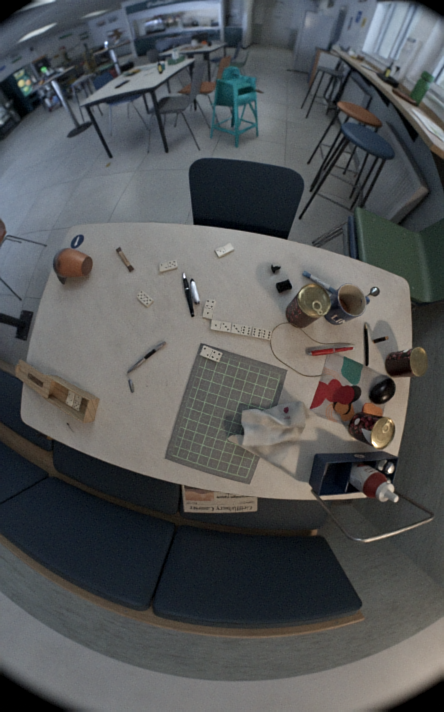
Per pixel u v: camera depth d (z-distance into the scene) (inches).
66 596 9.00
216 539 25.15
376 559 20.29
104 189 58.00
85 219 56.16
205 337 21.06
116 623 8.35
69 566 12.56
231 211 29.28
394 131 29.49
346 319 18.61
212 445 19.56
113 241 22.68
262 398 20.15
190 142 61.10
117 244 22.60
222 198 27.23
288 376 20.55
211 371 20.50
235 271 21.99
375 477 14.06
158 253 22.34
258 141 61.18
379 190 42.25
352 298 19.49
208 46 43.76
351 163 60.50
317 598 13.61
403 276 28.81
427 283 27.81
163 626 9.62
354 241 32.40
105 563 15.42
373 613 9.44
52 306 21.64
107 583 12.61
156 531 24.29
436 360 28.51
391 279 22.08
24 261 54.66
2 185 64.25
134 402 20.21
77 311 21.50
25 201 59.67
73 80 69.86
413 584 11.52
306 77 80.24
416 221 33.38
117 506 27.41
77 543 16.62
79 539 17.45
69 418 19.88
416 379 33.28
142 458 19.44
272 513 28.76
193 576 17.25
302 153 60.39
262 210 28.20
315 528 28.29
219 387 20.30
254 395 20.19
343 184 58.23
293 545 24.58
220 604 13.33
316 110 67.92
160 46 54.47
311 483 18.30
